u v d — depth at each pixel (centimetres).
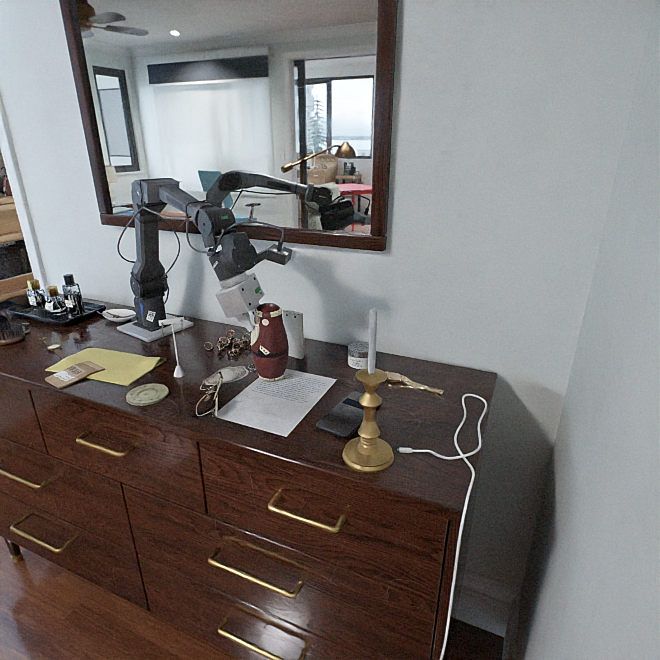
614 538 46.5
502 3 84.2
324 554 84.9
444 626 78.7
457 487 72.0
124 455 95.5
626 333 56.4
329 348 119.8
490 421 114.8
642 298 51.6
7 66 139.1
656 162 56.0
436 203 101.6
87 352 117.1
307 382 103.1
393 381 102.6
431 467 76.4
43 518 128.1
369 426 75.4
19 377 105.6
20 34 132.7
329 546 83.5
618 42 79.5
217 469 88.9
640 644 34.9
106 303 153.1
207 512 96.0
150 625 139.4
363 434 75.9
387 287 113.5
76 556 128.0
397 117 98.6
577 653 53.5
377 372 73.2
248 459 84.2
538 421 109.7
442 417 90.1
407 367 109.8
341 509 78.9
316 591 89.7
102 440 101.9
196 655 131.2
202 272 136.1
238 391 99.5
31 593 149.3
